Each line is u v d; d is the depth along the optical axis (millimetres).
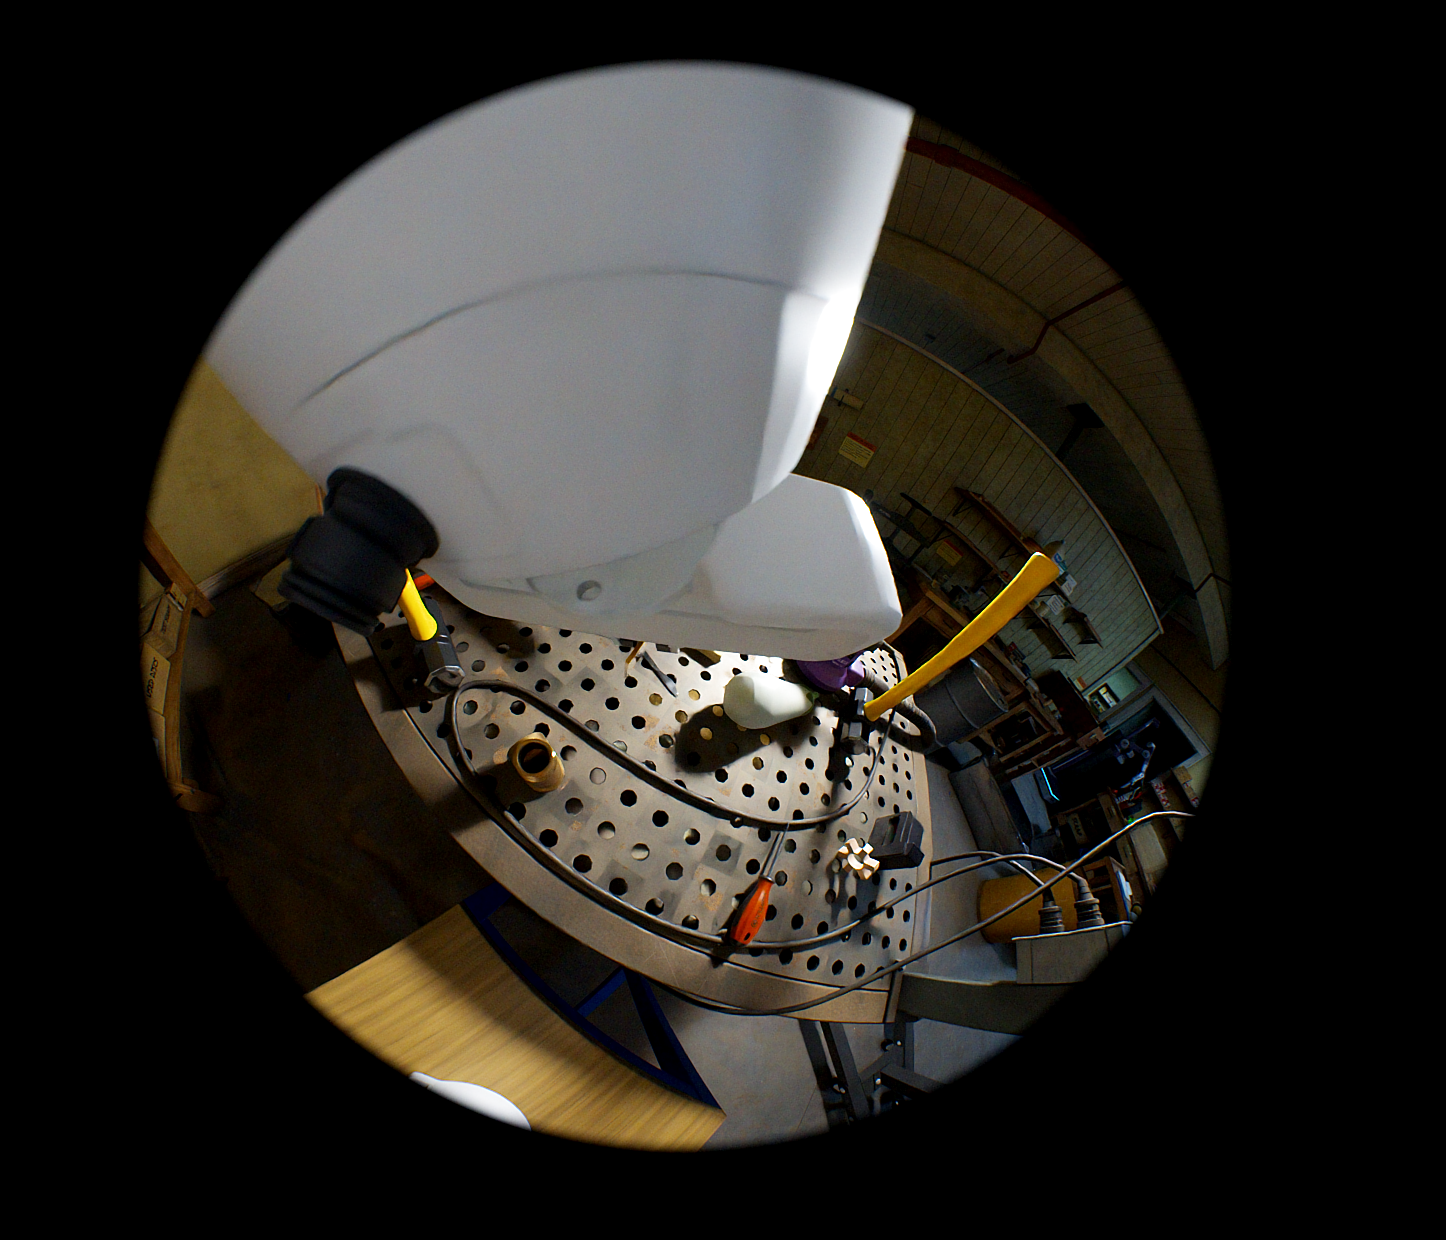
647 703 317
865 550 64
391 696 192
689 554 71
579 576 67
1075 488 792
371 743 576
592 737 259
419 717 196
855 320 1139
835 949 136
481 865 135
